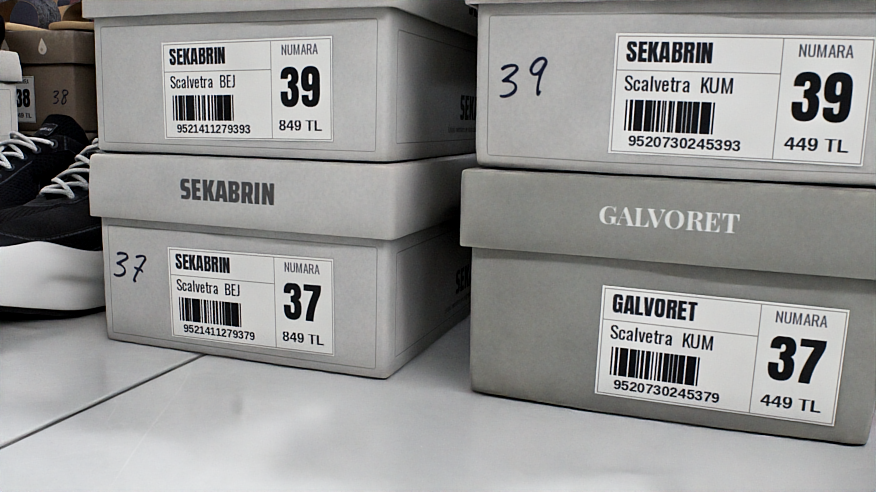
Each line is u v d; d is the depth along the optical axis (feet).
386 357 1.269
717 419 1.096
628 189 1.076
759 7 1.001
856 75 0.973
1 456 0.953
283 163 1.258
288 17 1.234
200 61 1.298
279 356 1.331
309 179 1.245
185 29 1.300
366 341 1.271
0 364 1.297
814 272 1.010
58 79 2.684
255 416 1.112
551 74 1.102
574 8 1.076
